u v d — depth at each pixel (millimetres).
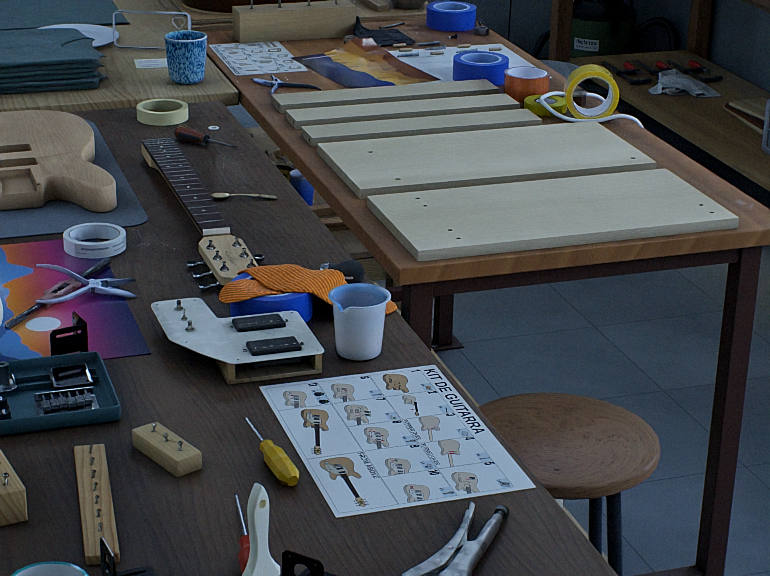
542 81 3399
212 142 3123
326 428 2076
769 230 2761
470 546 1797
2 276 2502
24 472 1960
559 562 1803
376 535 1846
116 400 2090
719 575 3054
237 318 2287
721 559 3041
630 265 2743
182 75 3454
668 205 2802
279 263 2576
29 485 1932
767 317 4550
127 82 3483
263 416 2104
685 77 5956
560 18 6119
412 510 1898
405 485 1949
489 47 3804
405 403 2144
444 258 2608
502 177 2923
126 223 2714
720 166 5735
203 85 3473
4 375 2136
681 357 4302
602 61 6208
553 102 3364
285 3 3862
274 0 3989
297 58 3681
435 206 2774
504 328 4447
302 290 2353
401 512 1893
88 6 4072
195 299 2360
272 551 1812
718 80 6000
